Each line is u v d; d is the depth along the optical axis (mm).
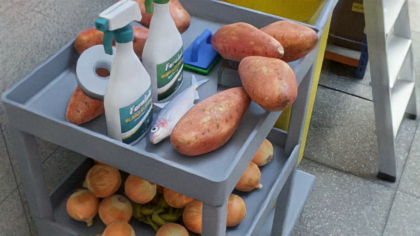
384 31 1830
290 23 1150
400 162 2221
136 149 934
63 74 1175
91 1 1301
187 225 1247
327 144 2289
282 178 1363
